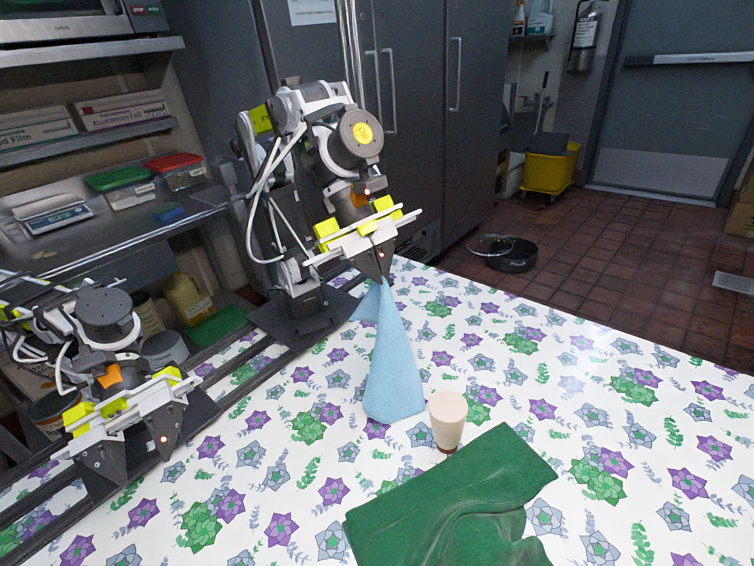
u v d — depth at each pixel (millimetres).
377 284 603
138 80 1580
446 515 510
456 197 2365
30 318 495
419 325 907
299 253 816
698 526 510
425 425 679
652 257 2410
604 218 2912
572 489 565
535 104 3332
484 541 458
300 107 473
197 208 1358
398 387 649
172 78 1670
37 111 1283
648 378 717
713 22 2512
